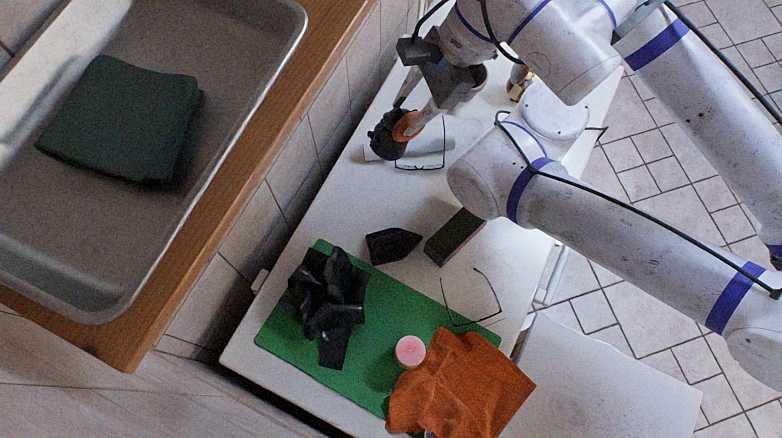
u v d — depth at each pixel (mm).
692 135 810
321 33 567
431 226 1347
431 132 1447
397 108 998
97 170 493
